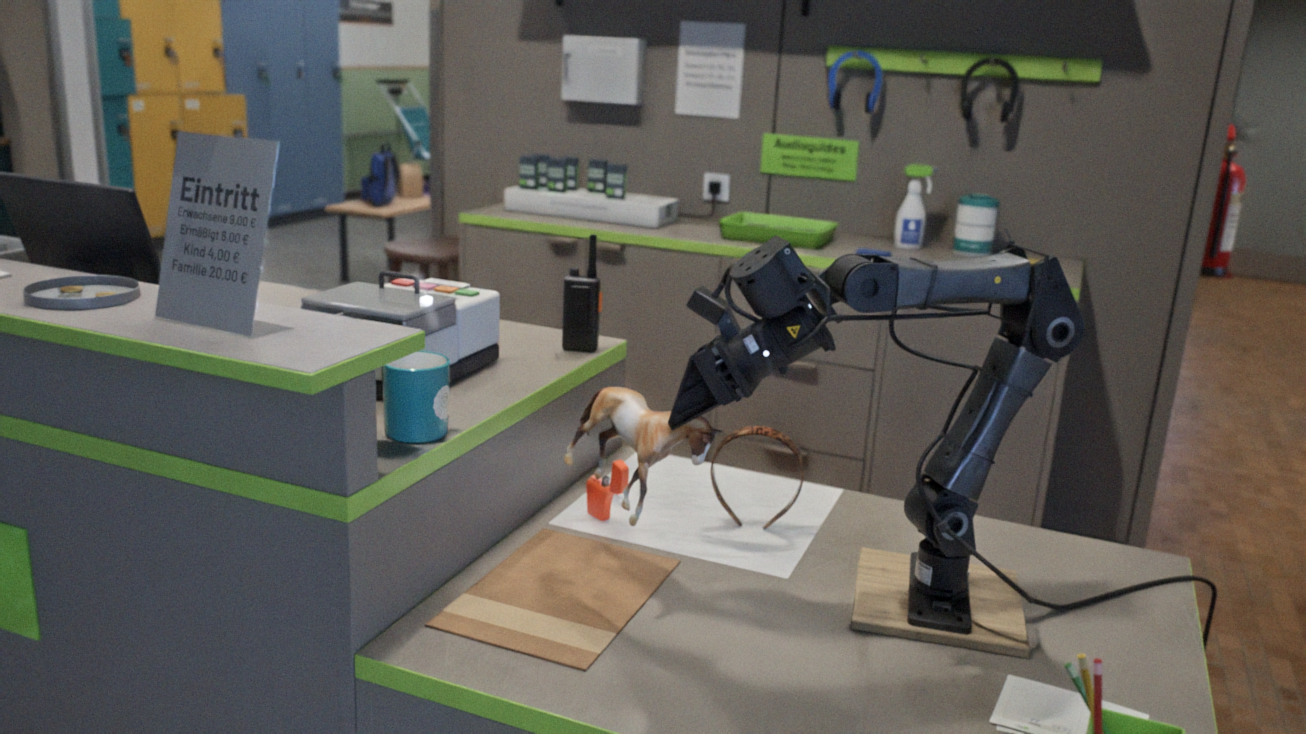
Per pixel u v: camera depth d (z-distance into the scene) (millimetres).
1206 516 3634
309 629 1227
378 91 9430
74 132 4538
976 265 1248
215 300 1188
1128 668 1265
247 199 1168
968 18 3049
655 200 3302
